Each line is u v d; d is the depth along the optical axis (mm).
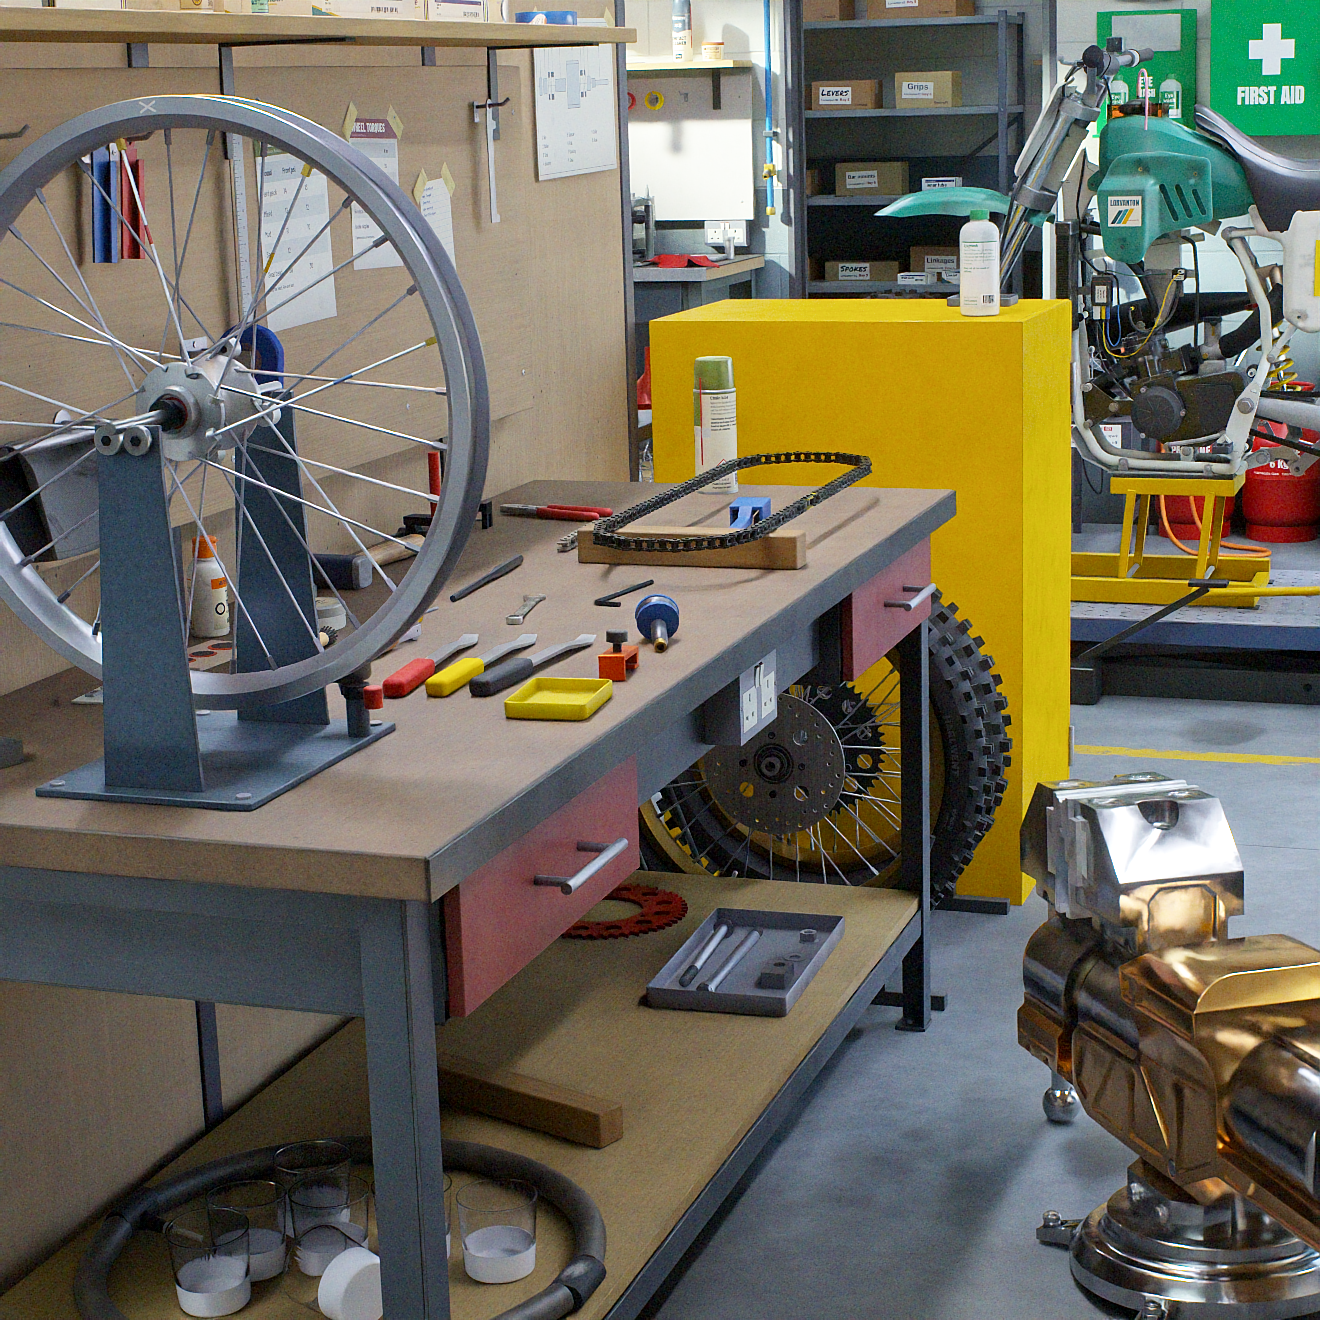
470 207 3764
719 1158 3030
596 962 3706
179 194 2965
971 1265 3201
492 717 2536
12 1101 2787
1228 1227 3033
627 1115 3147
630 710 2548
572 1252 2777
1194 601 6150
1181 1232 3041
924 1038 3973
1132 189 6001
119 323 2854
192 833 2163
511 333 3934
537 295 4131
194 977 2285
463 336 2242
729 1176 3055
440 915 2210
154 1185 2894
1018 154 11838
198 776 2258
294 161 3228
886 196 11775
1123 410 6252
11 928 2340
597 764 2440
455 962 2200
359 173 2195
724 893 4007
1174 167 5993
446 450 2246
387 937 2141
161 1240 2833
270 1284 2720
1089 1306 3082
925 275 11743
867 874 4428
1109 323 6381
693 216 8711
